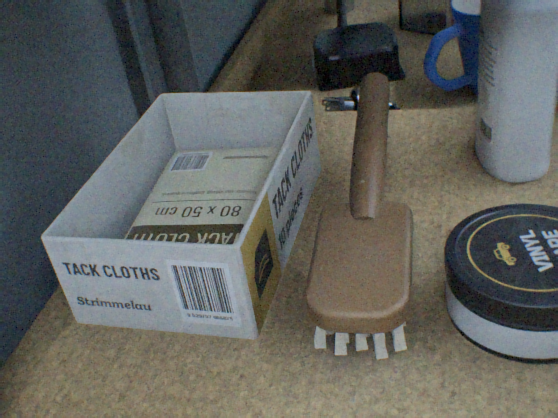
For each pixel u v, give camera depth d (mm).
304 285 466
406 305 377
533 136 500
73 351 447
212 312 424
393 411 371
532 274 377
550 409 358
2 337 483
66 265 435
